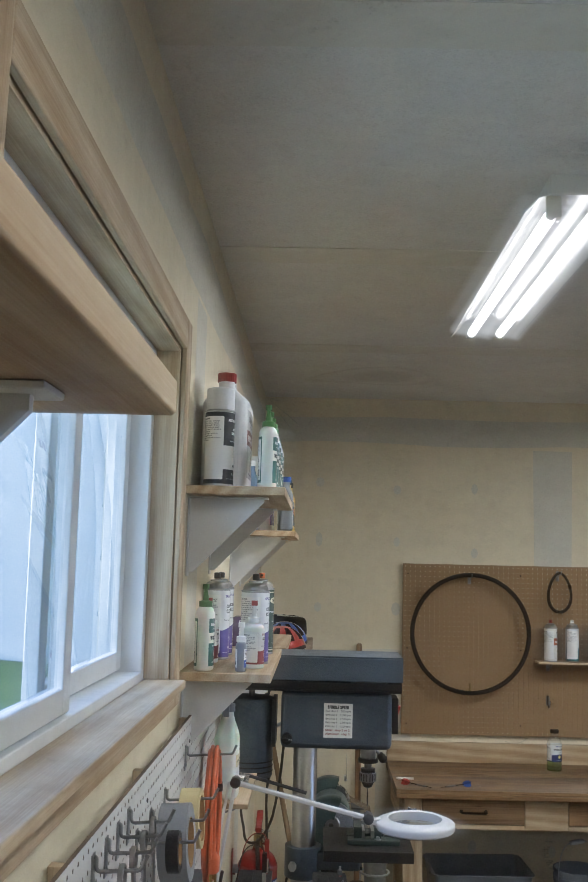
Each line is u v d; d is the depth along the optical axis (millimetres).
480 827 4333
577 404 5171
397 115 1898
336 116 1909
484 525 5104
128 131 1431
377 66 1710
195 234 2204
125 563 1948
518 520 5103
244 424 2268
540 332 3629
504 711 4960
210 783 1968
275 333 3758
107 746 1237
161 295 1684
